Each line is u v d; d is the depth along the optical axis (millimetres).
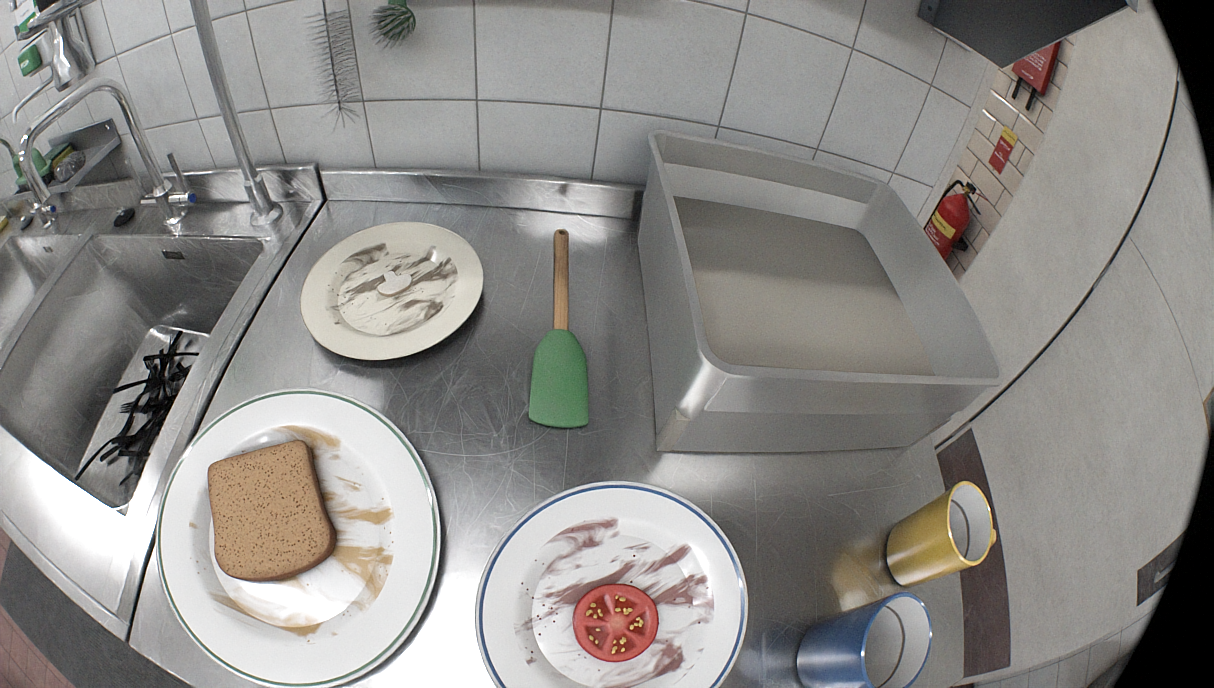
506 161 563
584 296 493
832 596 263
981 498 214
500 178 565
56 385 524
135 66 450
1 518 238
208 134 554
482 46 447
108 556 265
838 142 453
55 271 538
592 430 386
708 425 319
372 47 454
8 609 580
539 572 297
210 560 280
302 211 608
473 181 572
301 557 285
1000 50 189
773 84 422
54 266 709
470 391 412
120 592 244
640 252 525
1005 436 751
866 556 280
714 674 225
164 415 625
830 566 282
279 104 517
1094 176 357
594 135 519
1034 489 560
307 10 415
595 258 534
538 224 576
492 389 414
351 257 513
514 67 464
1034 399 646
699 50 413
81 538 267
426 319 462
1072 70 329
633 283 507
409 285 489
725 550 291
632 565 300
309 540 294
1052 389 570
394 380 418
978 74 298
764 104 444
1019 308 747
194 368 421
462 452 371
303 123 539
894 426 305
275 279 517
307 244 552
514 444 377
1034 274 676
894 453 346
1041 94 583
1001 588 547
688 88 451
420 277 503
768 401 278
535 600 284
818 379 243
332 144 564
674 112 478
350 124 538
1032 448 615
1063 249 537
